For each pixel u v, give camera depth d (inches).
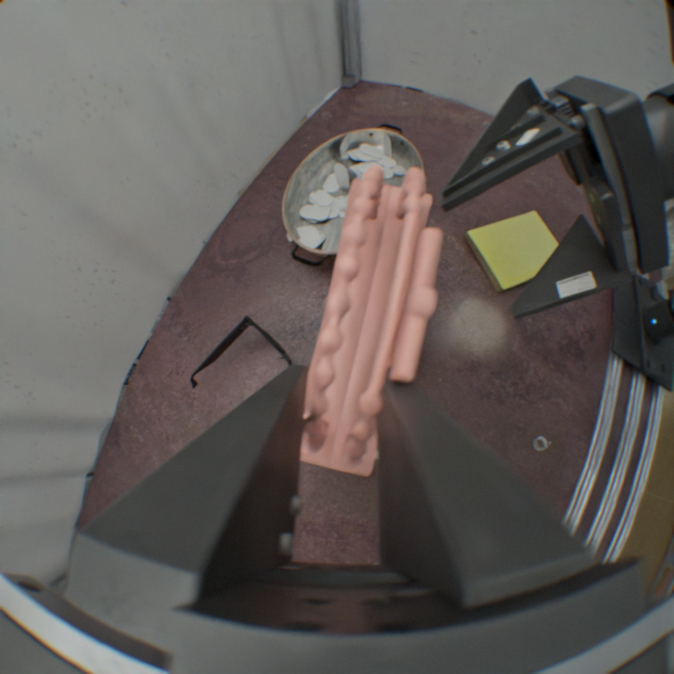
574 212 16.32
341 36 17.25
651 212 2.99
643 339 12.17
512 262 14.85
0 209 5.41
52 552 11.23
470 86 18.10
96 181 8.73
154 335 16.35
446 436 2.16
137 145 9.79
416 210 3.61
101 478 14.25
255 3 9.13
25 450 9.27
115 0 4.15
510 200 16.84
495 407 13.69
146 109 8.87
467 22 12.52
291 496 3.13
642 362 11.96
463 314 15.08
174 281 16.80
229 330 15.95
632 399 12.36
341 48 18.42
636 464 11.56
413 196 3.61
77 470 13.24
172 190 13.28
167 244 14.62
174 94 9.87
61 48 3.98
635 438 12.01
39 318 8.76
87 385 12.85
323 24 14.63
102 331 12.65
